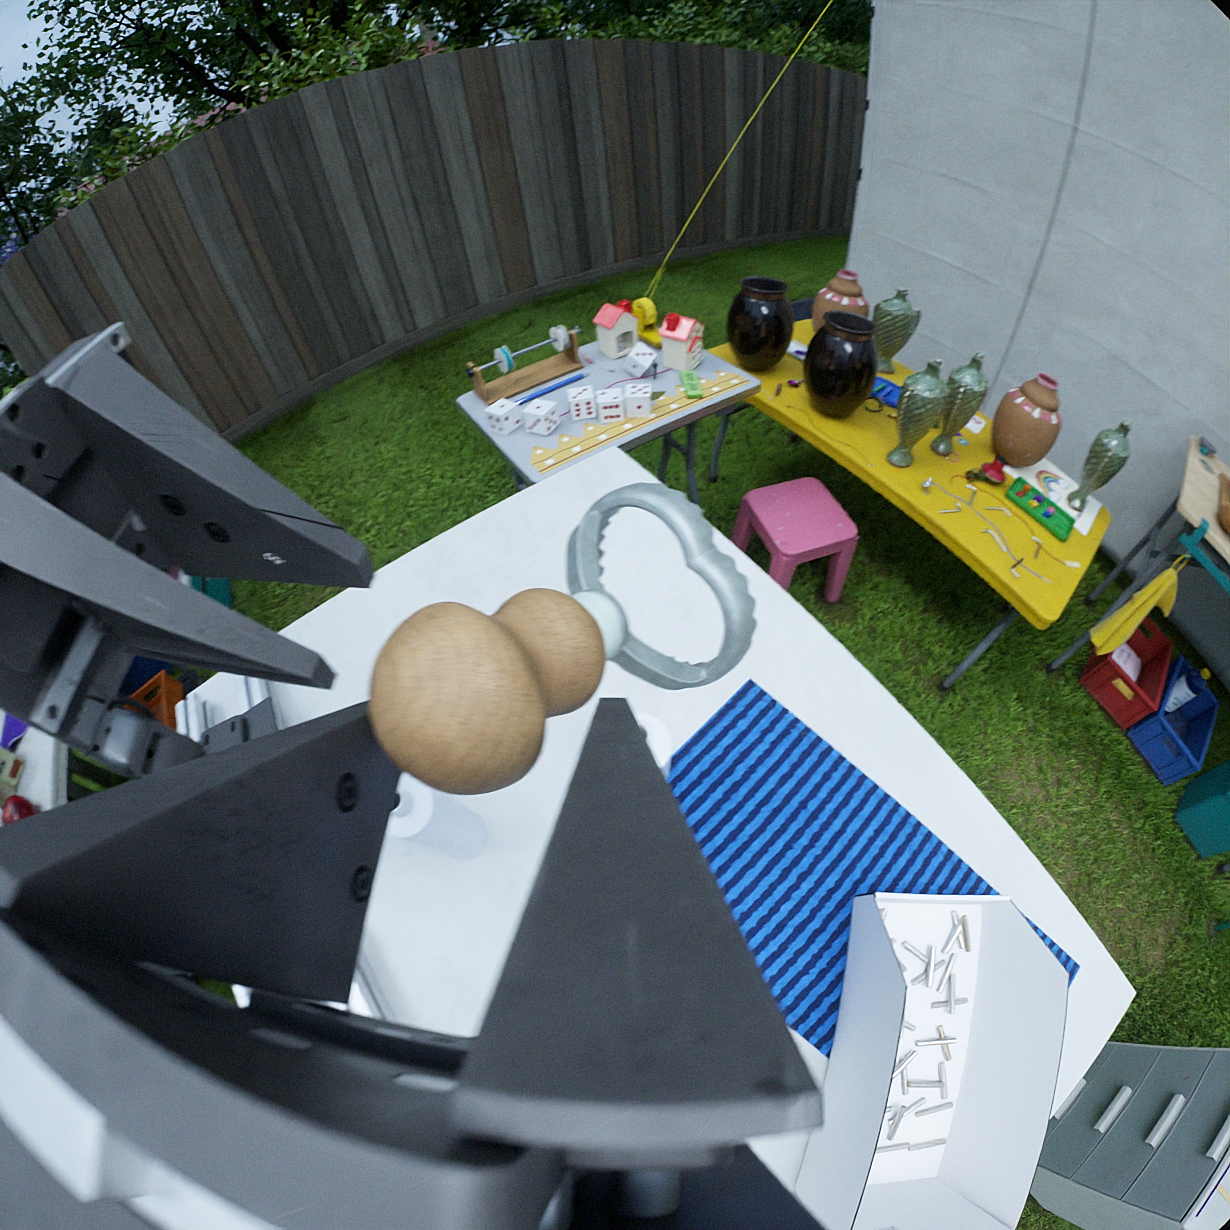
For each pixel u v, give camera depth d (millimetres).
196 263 1550
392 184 1845
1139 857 799
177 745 356
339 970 73
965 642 1257
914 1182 205
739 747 491
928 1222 141
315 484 2019
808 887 404
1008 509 911
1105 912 755
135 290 1430
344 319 2263
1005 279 1115
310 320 2150
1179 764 814
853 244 1552
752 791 464
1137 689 922
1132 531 1130
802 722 498
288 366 2254
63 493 76
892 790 444
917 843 408
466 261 2416
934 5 548
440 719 82
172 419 87
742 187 2844
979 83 679
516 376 1111
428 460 1960
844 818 435
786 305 1081
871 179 1276
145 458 84
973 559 866
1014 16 397
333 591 1626
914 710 1172
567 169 2236
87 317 1326
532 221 2409
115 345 85
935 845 403
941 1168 207
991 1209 126
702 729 507
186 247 1460
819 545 1151
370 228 1976
